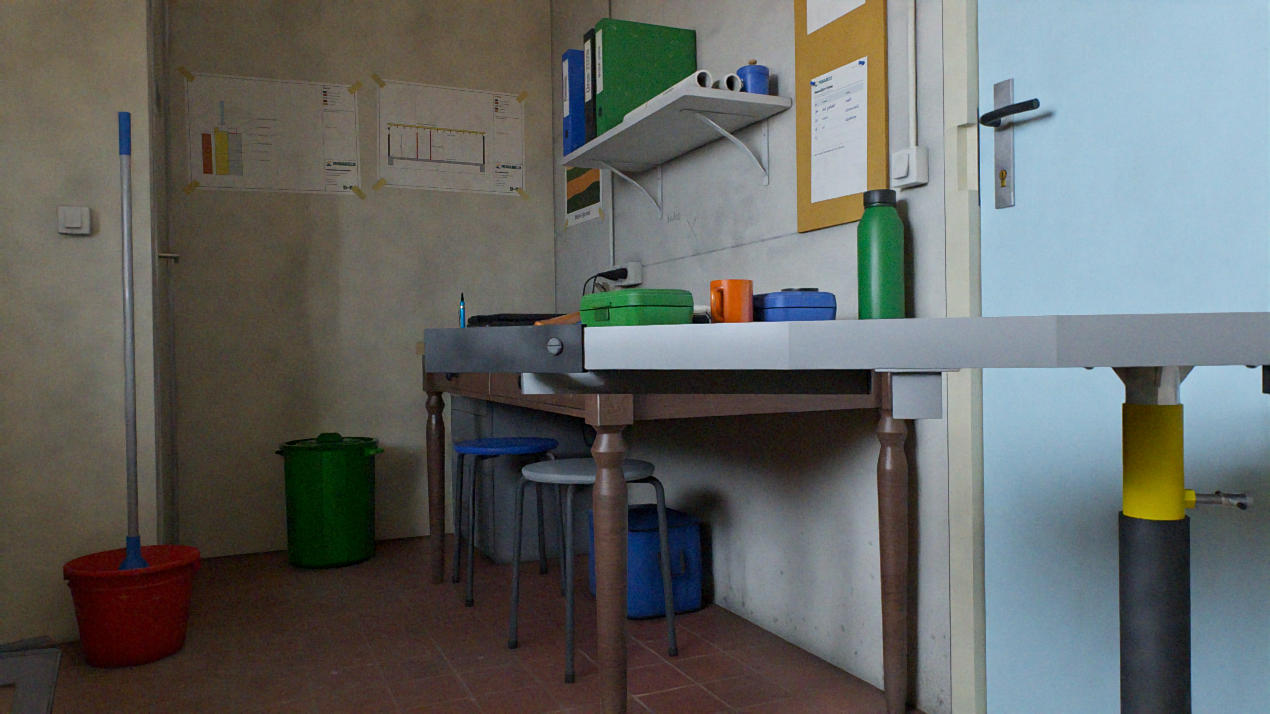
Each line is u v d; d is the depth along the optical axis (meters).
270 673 2.061
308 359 3.388
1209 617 1.286
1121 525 0.758
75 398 2.310
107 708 1.872
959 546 1.694
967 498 1.674
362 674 2.046
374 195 3.487
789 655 2.126
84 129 2.317
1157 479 0.735
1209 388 1.280
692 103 2.126
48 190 2.285
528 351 0.696
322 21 3.407
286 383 3.357
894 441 1.745
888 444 1.751
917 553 1.799
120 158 2.200
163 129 3.052
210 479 3.251
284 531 3.354
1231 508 1.255
